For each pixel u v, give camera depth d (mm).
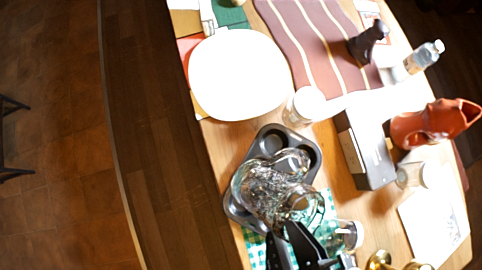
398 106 629
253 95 617
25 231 1347
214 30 630
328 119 617
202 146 1521
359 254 535
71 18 1761
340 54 661
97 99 1587
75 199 1423
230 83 622
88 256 1336
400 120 518
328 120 616
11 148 1490
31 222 1367
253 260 534
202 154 1510
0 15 1819
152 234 1389
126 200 1433
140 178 1469
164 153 1508
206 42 638
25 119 1547
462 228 530
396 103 632
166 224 1407
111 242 1367
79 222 1390
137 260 1346
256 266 530
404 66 582
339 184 578
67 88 1606
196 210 1430
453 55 1745
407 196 568
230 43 650
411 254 528
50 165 1471
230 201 552
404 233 544
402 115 547
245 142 601
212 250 1374
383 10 714
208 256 1365
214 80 625
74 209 1407
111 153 1502
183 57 651
